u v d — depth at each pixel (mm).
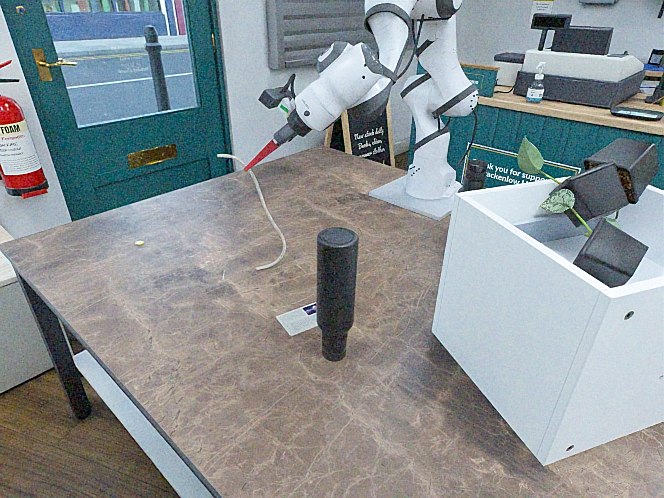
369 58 855
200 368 862
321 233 772
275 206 1499
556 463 705
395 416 773
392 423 761
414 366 876
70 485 1383
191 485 1141
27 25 1863
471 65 2006
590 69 1831
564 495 662
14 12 1820
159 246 1258
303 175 1749
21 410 1619
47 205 2108
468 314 823
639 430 762
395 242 1301
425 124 1444
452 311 873
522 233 674
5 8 1777
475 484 672
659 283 565
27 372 1713
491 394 797
